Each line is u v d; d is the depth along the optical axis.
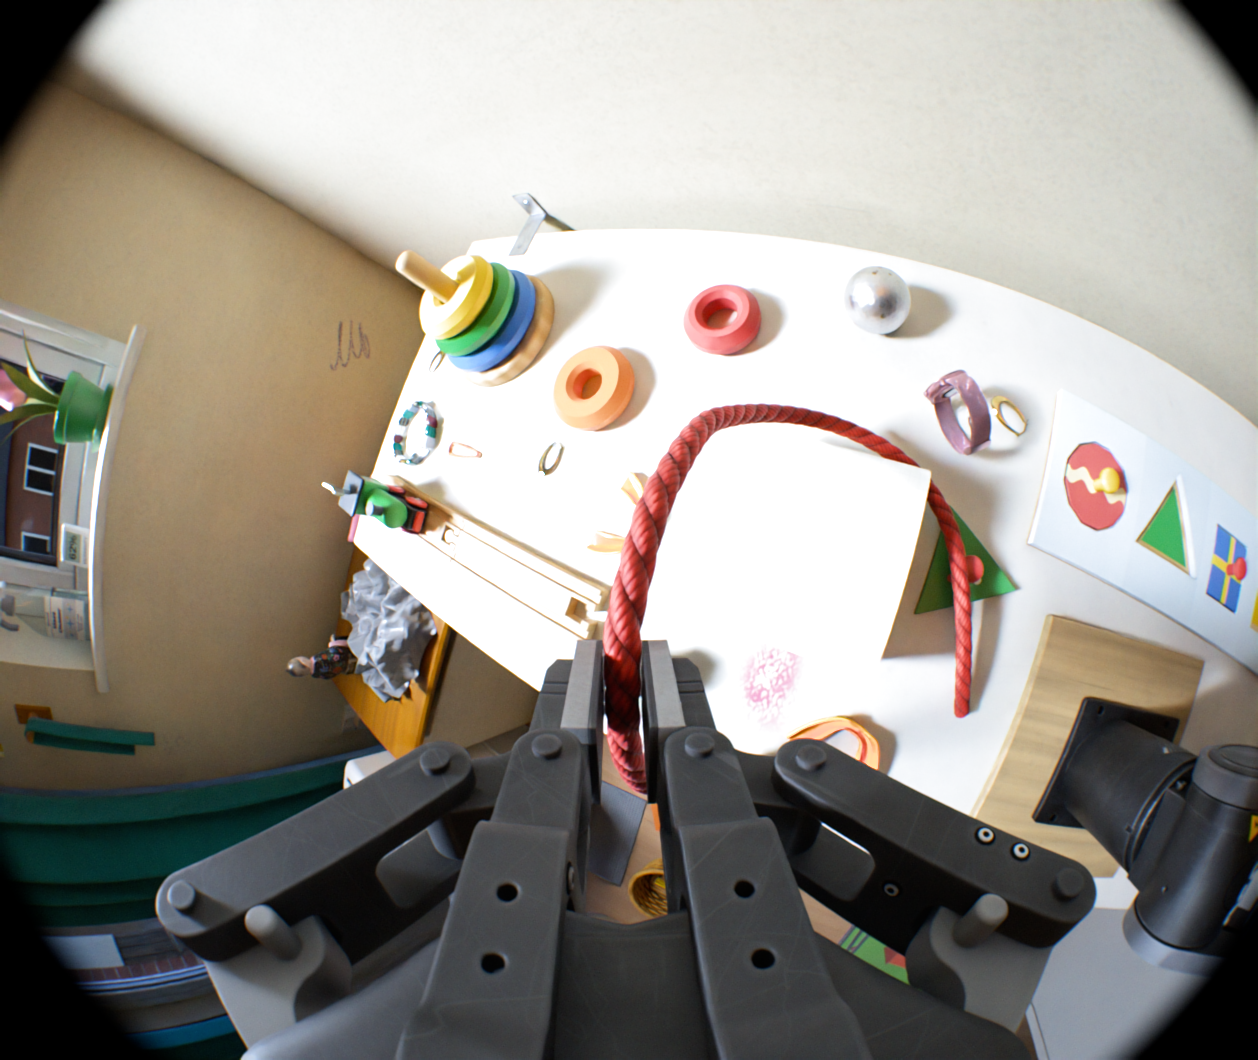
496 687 0.798
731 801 0.053
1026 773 0.151
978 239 0.202
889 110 0.148
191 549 0.468
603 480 0.300
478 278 0.286
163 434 0.386
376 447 0.775
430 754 0.057
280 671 0.669
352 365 0.669
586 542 0.298
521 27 0.155
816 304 0.256
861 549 0.179
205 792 0.416
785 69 0.151
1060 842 0.125
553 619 0.289
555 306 0.349
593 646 0.101
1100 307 0.173
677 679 0.094
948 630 0.197
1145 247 0.104
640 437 0.294
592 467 0.306
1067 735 0.144
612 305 0.323
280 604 0.653
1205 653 0.101
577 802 0.054
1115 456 0.153
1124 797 0.080
